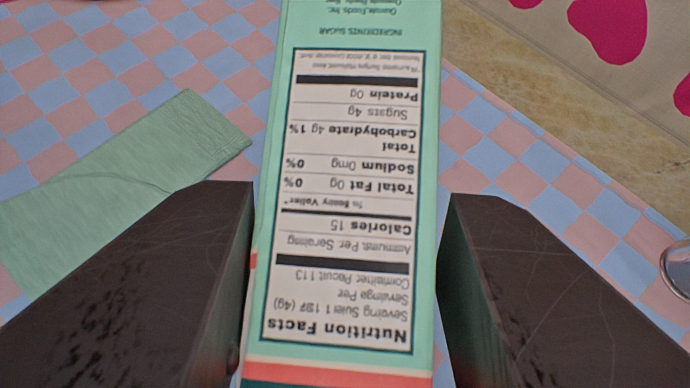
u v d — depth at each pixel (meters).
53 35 0.401
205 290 0.072
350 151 0.098
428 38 0.104
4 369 0.059
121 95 0.372
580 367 0.064
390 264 0.091
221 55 0.398
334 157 0.098
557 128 0.376
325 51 0.105
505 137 0.369
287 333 0.090
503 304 0.073
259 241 0.095
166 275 0.074
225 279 0.077
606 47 0.367
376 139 0.098
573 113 0.385
